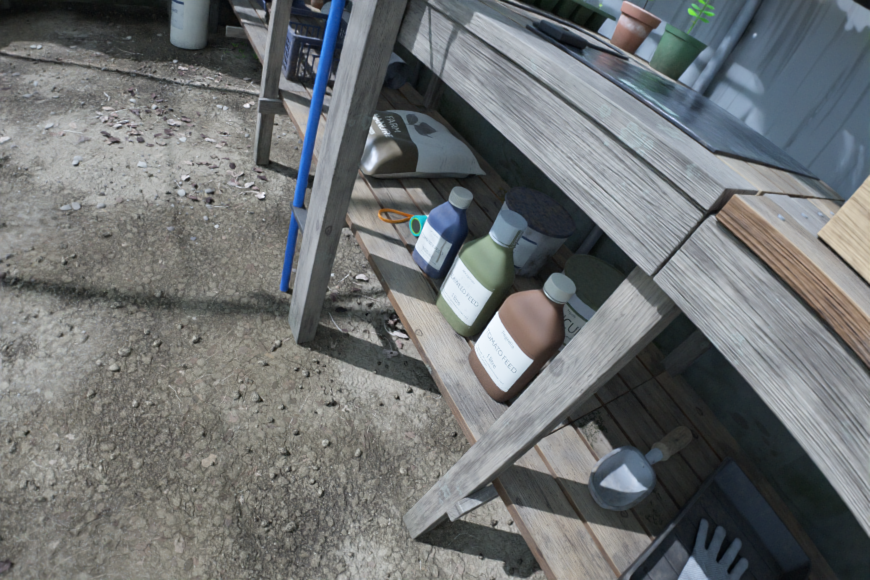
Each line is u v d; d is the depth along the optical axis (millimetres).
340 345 978
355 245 1254
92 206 1003
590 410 737
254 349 892
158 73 1612
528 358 604
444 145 1135
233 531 639
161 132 1326
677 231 280
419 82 1973
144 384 751
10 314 729
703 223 264
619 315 346
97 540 548
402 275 826
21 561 479
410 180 1103
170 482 652
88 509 572
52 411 648
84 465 613
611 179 318
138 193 1097
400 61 1463
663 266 299
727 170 288
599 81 353
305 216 851
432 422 918
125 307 846
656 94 420
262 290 1012
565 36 435
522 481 593
